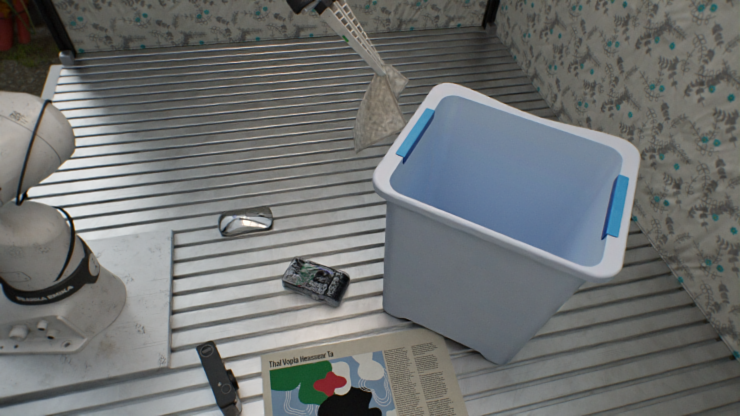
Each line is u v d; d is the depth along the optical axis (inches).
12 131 21.88
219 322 33.34
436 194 35.25
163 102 47.67
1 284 27.99
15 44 108.56
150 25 51.67
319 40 56.83
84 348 30.59
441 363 32.13
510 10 56.22
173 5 50.62
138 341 31.12
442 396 30.71
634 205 41.25
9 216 24.73
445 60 55.89
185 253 36.43
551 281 23.22
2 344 30.07
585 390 31.62
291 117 47.46
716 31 31.67
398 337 33.13
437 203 35.82
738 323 33.22
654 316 35.54
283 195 40.82
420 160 29.54
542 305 25.00
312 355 31.91
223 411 27.55
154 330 31.67
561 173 29.58
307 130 46.37
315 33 56.96
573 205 30.66
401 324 33.89
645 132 38.87
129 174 41.43
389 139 46.30
